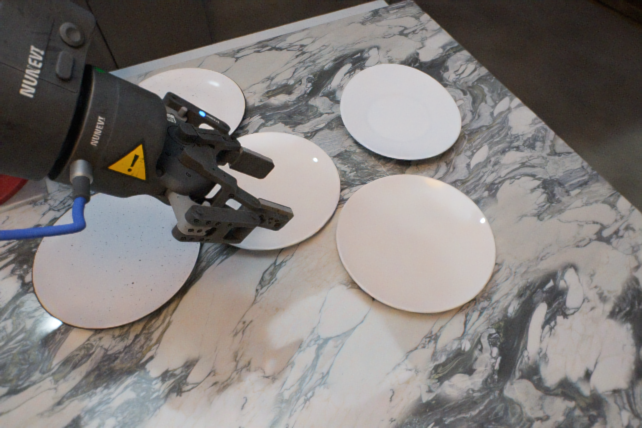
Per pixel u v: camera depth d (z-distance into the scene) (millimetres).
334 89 704
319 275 516
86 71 252
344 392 442
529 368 457
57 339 470
